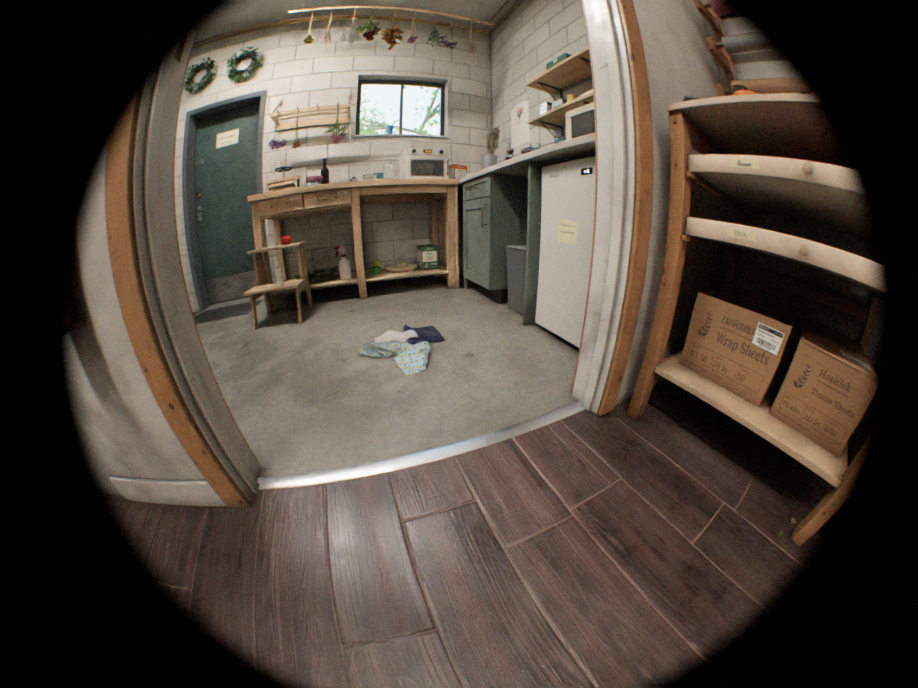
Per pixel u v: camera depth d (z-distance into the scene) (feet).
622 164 1.698
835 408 0.715
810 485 0.933
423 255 7.380
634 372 2.546
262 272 5.063
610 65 1.400
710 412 2.270
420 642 0.727
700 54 1.497
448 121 7.303
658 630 0.607
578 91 4.279
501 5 4.601
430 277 8.872
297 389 2.825
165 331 0.881
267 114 5.006
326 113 5.444
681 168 1.501
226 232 6.111
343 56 5.120
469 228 6.387
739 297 2.278
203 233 5.713
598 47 1.424
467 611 0.920
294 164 6.035
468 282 8.092
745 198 1.654
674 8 1.134
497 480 1.835
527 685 0.487
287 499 1.469
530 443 2.196
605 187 1.958
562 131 5.106
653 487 1.587
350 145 6.507
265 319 5.182
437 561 1.219
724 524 1.084
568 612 0.865
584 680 0.459
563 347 3.960
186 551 0.732
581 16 3.176
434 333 4.385
